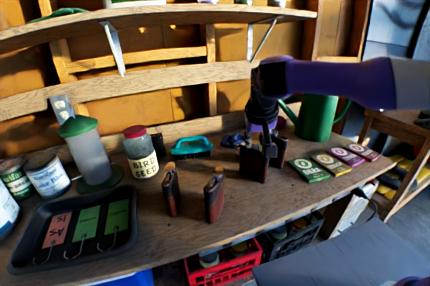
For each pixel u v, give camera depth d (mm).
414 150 1340
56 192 509
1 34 304
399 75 123
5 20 472
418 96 117
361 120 1234
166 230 401
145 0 424
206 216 400
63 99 567
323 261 351
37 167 460
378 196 1060
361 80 149
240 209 441
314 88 188
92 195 472
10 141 664
